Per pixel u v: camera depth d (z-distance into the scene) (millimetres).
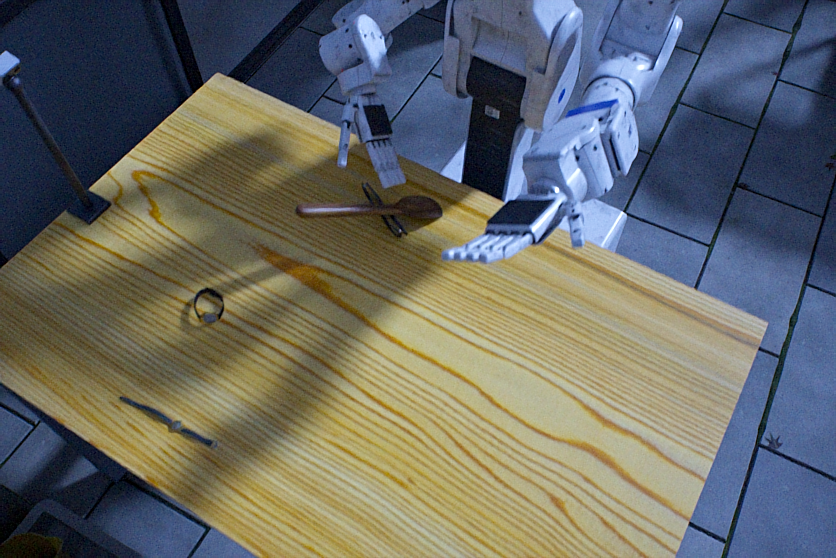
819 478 1943
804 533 1866
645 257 2334
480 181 1560
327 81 2785
